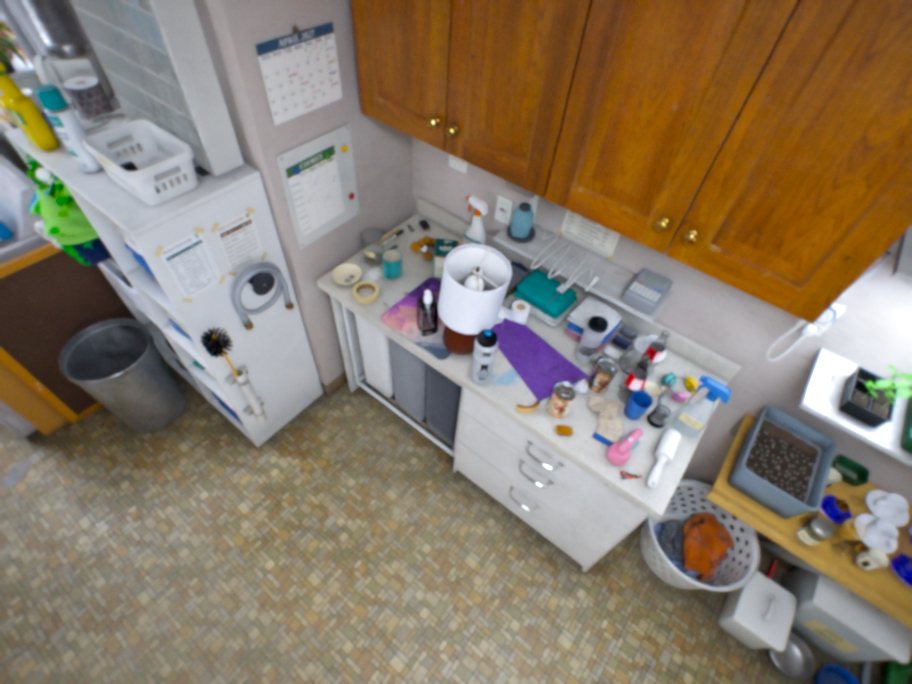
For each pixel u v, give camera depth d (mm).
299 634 1852
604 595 2007
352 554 2050
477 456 1991
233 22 1196
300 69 1404
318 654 1815
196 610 1883
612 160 1163
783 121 909
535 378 1644
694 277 1555
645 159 1112
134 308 2266
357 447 2371
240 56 1253
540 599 1982
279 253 1781
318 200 1733
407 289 1888
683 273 1571
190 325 1628
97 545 2013
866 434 1237
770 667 1876
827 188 924
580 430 1525
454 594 1975
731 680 1841
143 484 2189
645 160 1113
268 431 2336
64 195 1553
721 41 895
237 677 1755
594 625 1933
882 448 1221
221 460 2285
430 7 1223
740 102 928
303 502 2180
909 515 1519
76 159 1424
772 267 1083
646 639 1912
